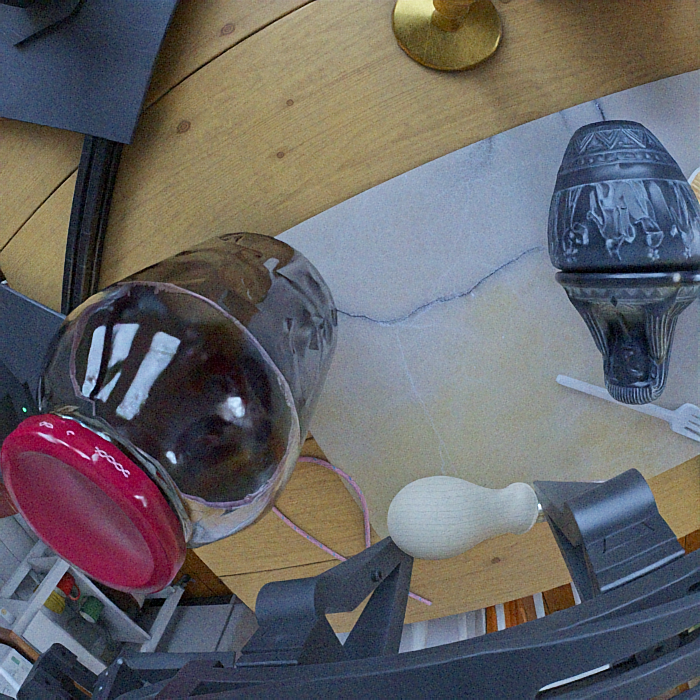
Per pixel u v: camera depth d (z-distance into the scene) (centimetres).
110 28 28.2
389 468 46.2
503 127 31.4
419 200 34.9
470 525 14.1
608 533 8.4
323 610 10.8
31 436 14.4
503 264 35.8
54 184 39.0
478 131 31.9
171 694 8.4
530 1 26.0
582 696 5.0
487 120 31.4
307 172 35.6
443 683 5.6
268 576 58.3
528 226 34.1
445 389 41.5
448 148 32.9
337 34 30.1
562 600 160.3
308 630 10.0
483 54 28.3
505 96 30.2
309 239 37.7
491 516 14.9
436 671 5.6
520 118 30.8
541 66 28.5
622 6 24.0
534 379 39.6
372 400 43.2
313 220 37.0
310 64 31.6
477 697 5.5
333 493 49.3
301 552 54.7
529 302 36.8
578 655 5.0
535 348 38.4
